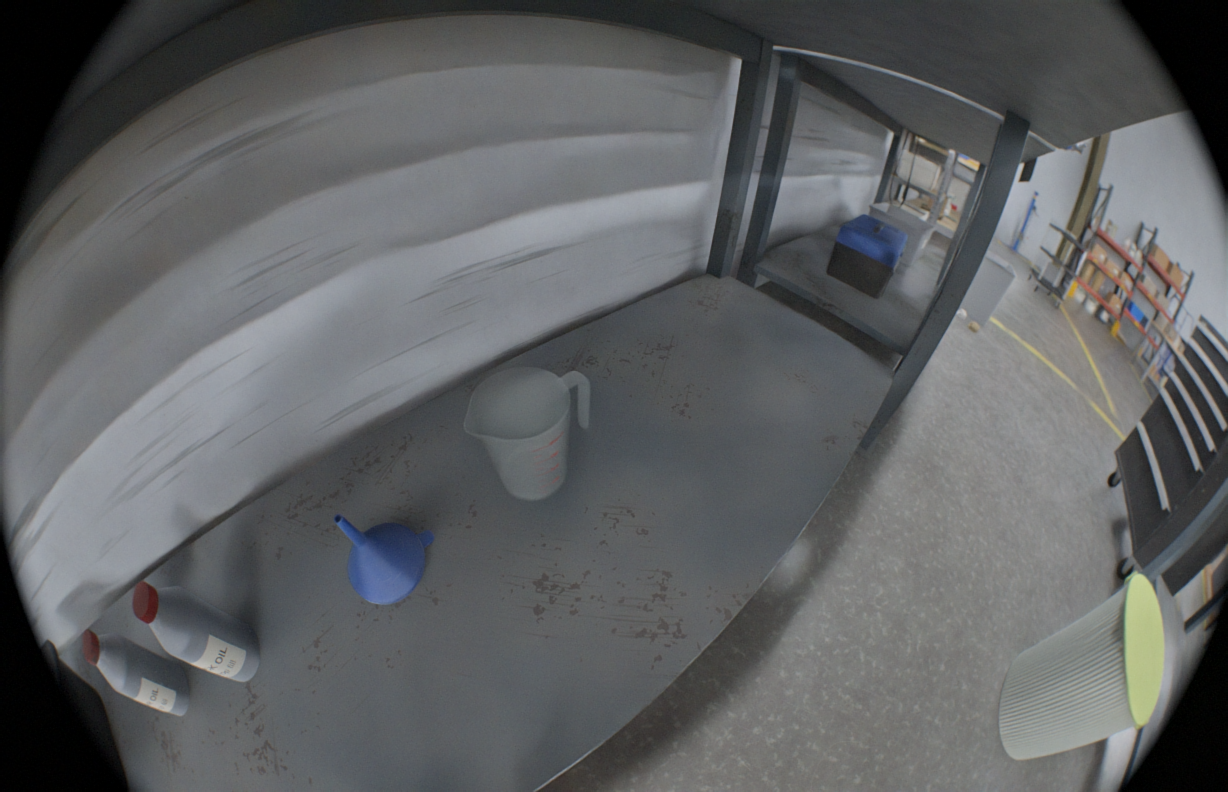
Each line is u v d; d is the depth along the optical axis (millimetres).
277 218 326
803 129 1038
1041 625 453
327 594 357
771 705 470
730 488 530
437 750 256
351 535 333
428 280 554
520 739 282
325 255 407
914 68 376
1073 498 720
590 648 365
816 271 1122
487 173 515
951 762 303
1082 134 154
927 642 511
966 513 729
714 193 932
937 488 790
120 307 175
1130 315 2386
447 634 356
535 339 804
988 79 233
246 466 439
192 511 364
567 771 389
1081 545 581
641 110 623
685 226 933
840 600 603
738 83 659
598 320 811
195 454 350
